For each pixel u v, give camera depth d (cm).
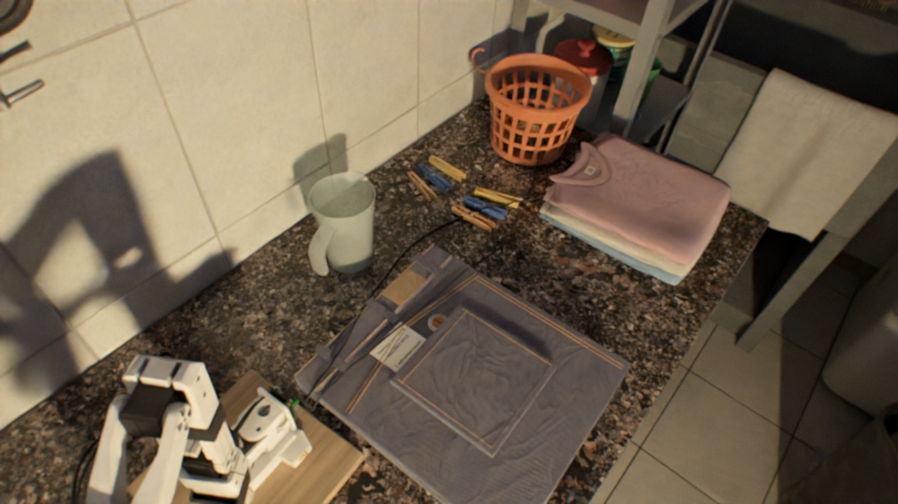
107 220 61.2
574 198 84.5
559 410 64.4
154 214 65.6
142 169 61.3
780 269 186.6
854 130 117.8
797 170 130.5
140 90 56.3
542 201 91.9
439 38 90.6
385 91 87.2
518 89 122.3
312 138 80.0
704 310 78.7
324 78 75.5
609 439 66.0
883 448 111.9
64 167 54.4
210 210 72.1
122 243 64.3
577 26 128.8
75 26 48.6
